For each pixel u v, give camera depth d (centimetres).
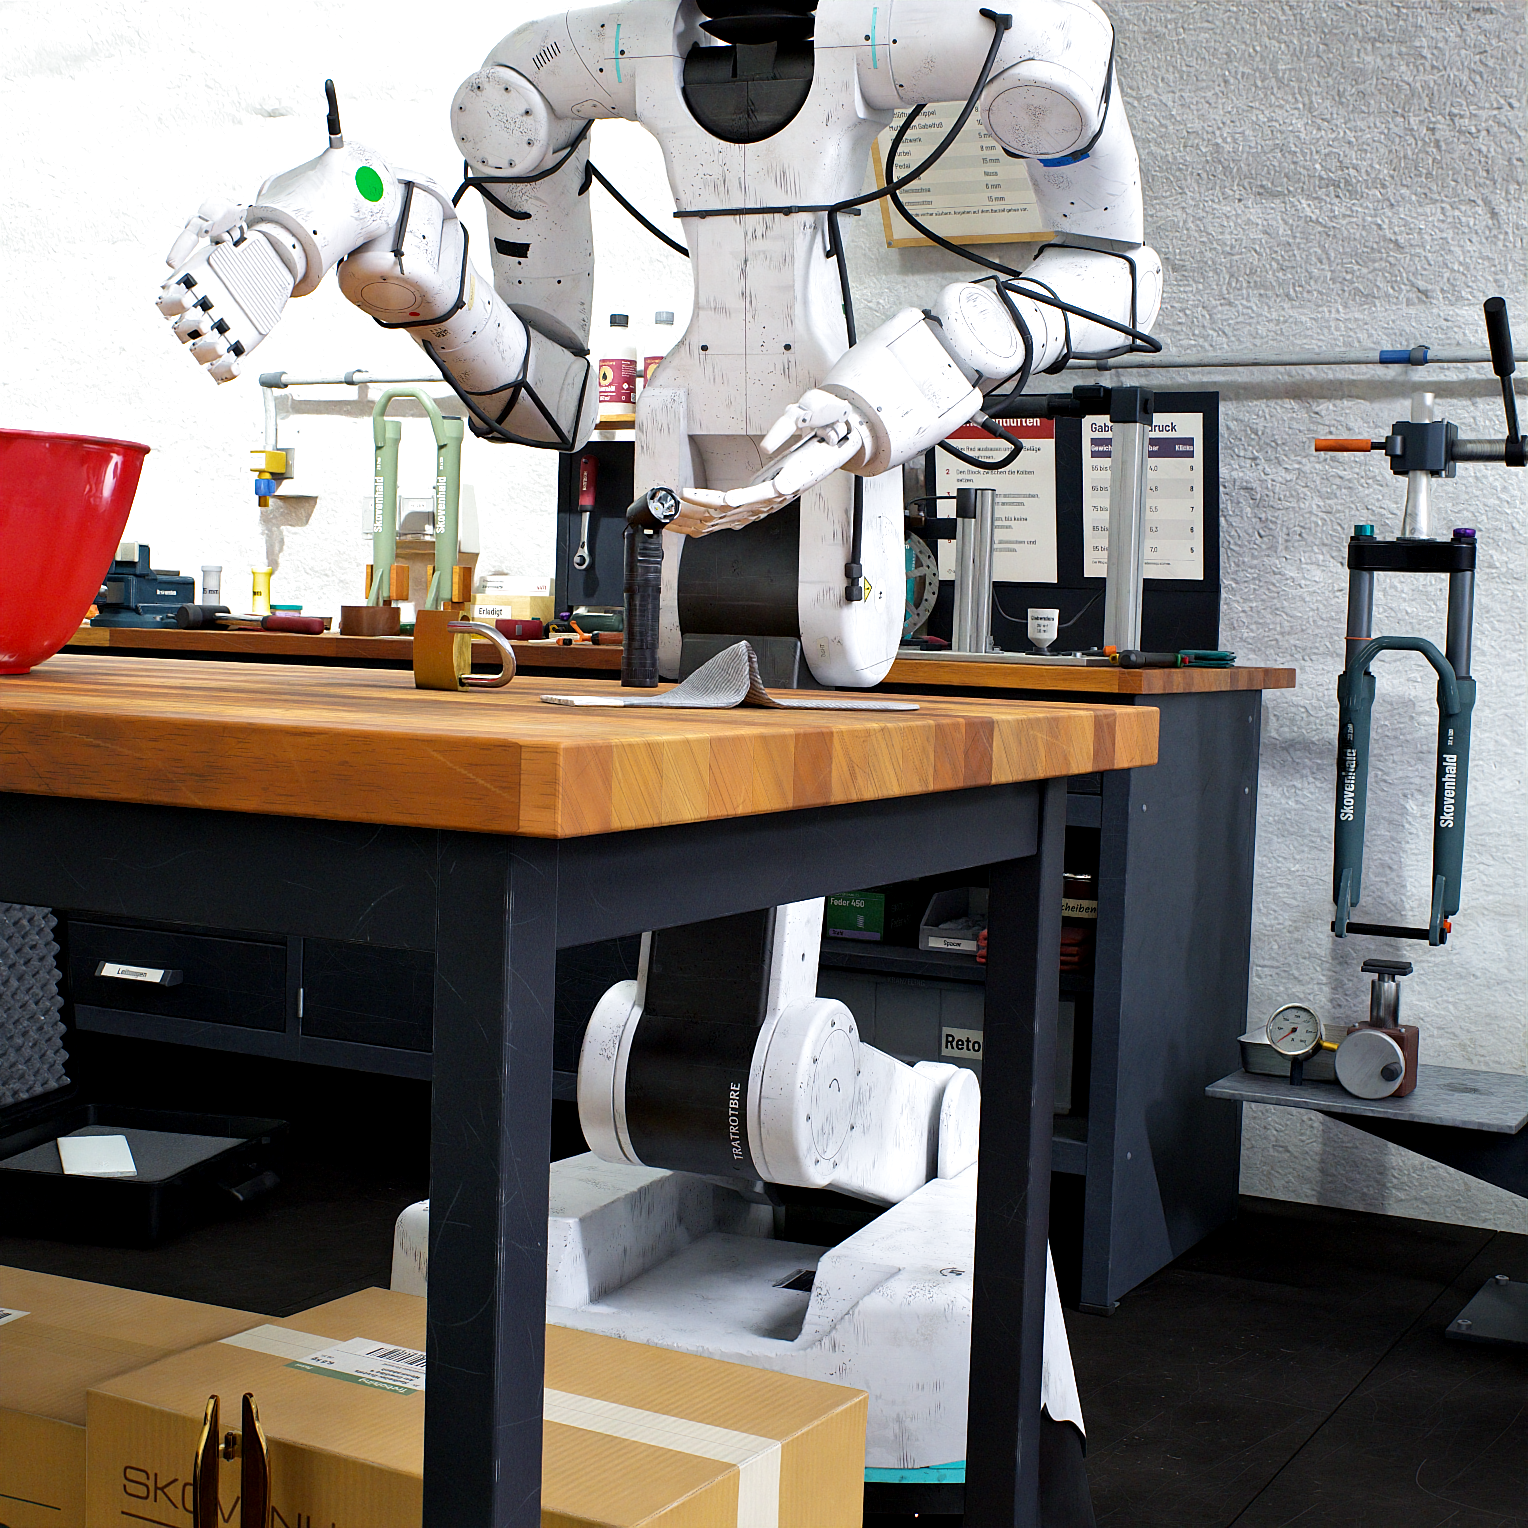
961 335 185.4
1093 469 367.4
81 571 151.7
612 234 406.4
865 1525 205.3
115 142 444.9
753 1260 221.2
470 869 104.3
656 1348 158.5
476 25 397.0
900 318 182.0
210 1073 451.5
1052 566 373.5
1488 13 327.8
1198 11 345.7
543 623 416.4
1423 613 361.4
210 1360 152.8
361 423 444.6
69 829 115.8
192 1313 176.1
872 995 341.0
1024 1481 164.0
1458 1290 329.0
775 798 114.0
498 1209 104.4
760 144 195.1
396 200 187.1
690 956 198.2
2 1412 154.3
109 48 432.8
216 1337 170.6
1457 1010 363.8
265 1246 331.9
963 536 333.8
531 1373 107.2
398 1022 362.5
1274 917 376.8
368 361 438.8
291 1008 371.8
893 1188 215.2
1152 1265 326.8
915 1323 185.5
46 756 110.2
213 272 175.9
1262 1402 278.5
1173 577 364.9
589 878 110.1
